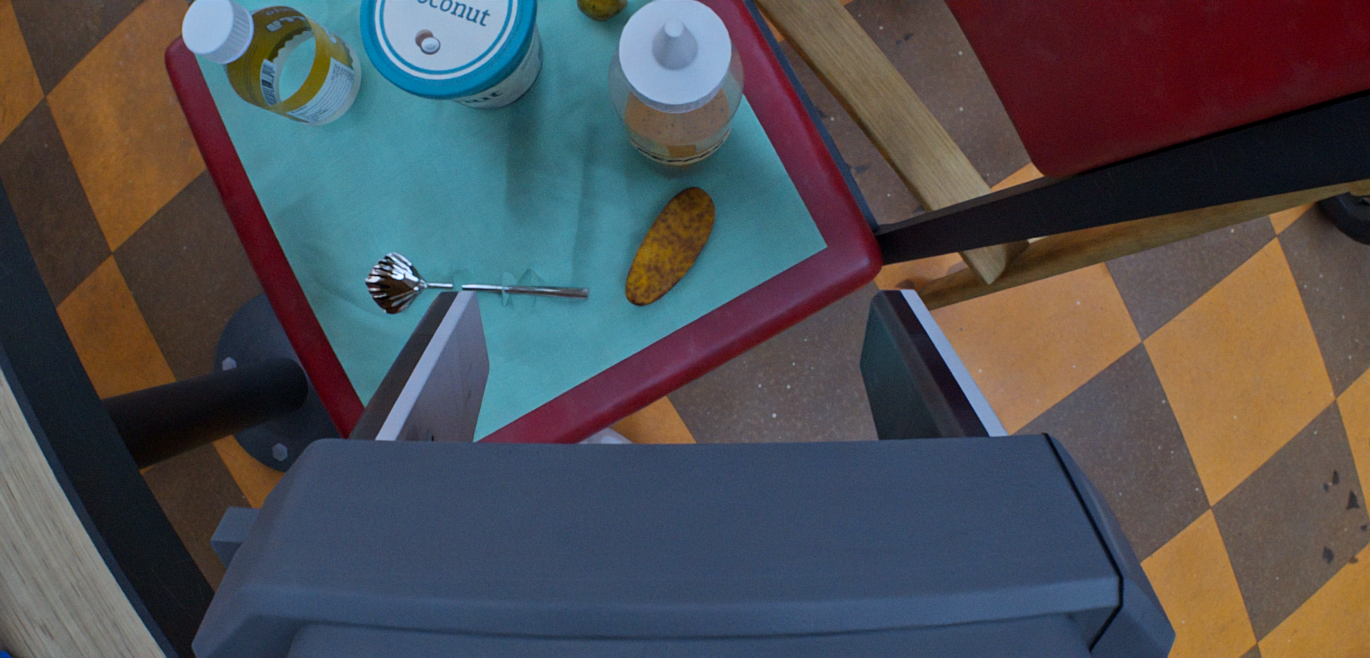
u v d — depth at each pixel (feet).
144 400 1.959
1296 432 3.084
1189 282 3.021
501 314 1.487
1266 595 3.157
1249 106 0.543
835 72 2.067
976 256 2.111
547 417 1.508
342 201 1.467
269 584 0.209
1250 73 0.521
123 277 3.002
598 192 1.468
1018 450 0.263
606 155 1.462
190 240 2.991
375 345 1.492
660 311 1.488
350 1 1.431
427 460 0.259
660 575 0.220
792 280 1.487
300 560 0.218
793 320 1.513
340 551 0.222
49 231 2.981
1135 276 3.018
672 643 0.208
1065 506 0.239
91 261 2.995
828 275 1.486
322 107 1.271
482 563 0.222
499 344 1.493
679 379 1.514
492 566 0.221
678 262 1.442
